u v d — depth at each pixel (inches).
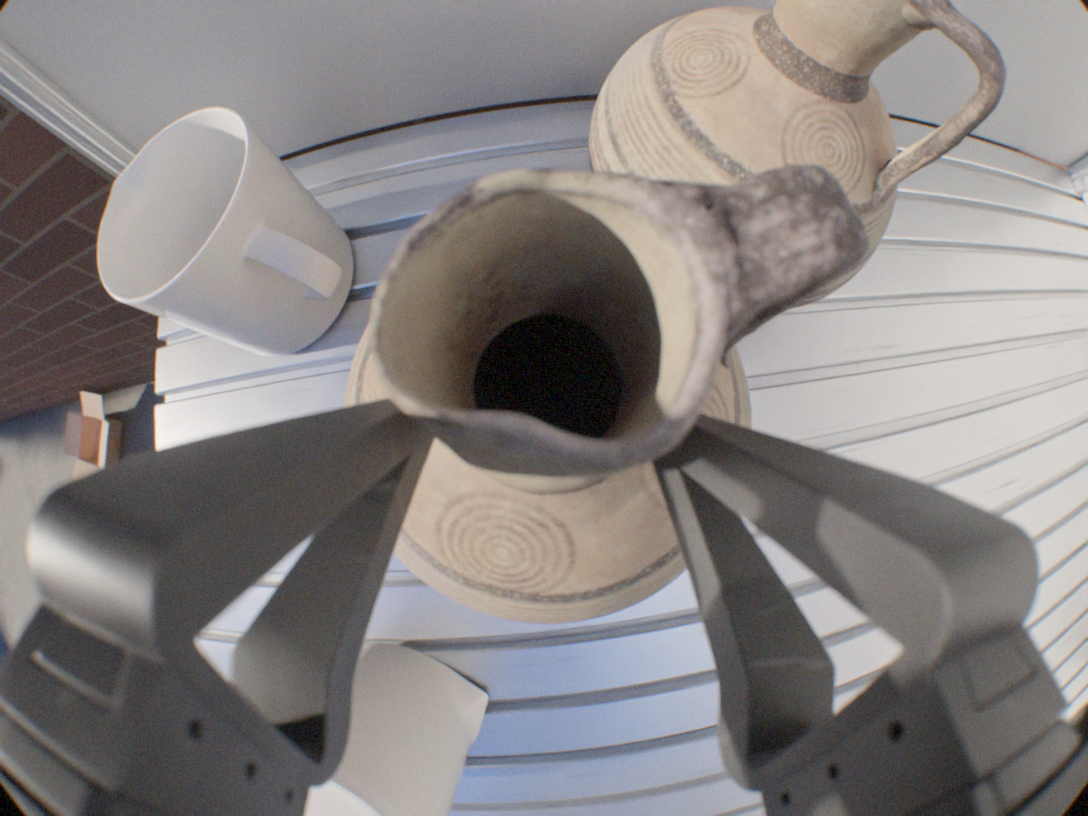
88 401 39.71
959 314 10.73
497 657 9.99
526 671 9.93
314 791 4.92
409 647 10.39
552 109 11.80
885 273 10.95
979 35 2.63
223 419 10.91
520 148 11.86
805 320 10.83
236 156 8.15
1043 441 10.23
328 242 9.60
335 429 2.35
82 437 40.18
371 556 2.64
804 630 2.37
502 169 11.56
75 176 11.41
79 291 19.96
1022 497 10.31
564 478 2.72
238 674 2.00
